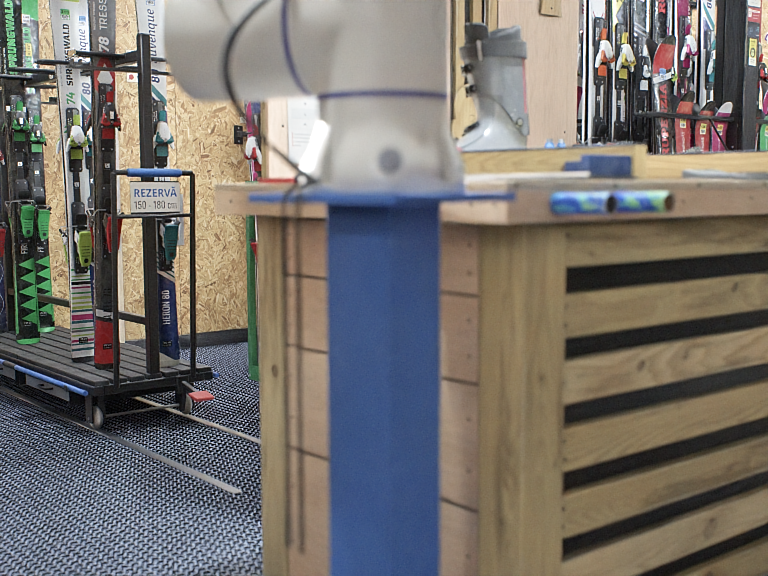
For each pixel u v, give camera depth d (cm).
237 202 195.8
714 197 172.4
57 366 402.8
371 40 112.1
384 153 111.2
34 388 468.2
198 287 583.9
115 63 381.8
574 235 157.4
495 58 231.0
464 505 162.1
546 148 190.3
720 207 173.8
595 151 181.2
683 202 166.8
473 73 234.8
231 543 262.4
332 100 116.1
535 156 192.7
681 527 182.5
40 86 490.4
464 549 162.8
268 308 202.8
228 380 484.8
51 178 524.3
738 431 196.3
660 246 171.8
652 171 233.4
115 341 372.3
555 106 333.0
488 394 155.7
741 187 177.6
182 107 568.4
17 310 457.6
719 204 173.6
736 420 191.4
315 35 114.6
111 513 287.2
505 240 150.6
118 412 417.2
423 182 112.7
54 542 264.0
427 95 114.5
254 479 320.0
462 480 162.0
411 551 122.3
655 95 381.8
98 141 380.6
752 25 407.3
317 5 114.1
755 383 196.1
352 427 121.3
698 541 186.3
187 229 576.4
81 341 411.4
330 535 125.3
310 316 191.9
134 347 450.0
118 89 543.6
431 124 115.1
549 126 332.0
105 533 271.2
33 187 490.6
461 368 160.3
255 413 414.0
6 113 450.9
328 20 113.6
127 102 547.4
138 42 372.7
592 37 385.3
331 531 125.2
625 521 175.4
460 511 162.9
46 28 516.6
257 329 588.7
